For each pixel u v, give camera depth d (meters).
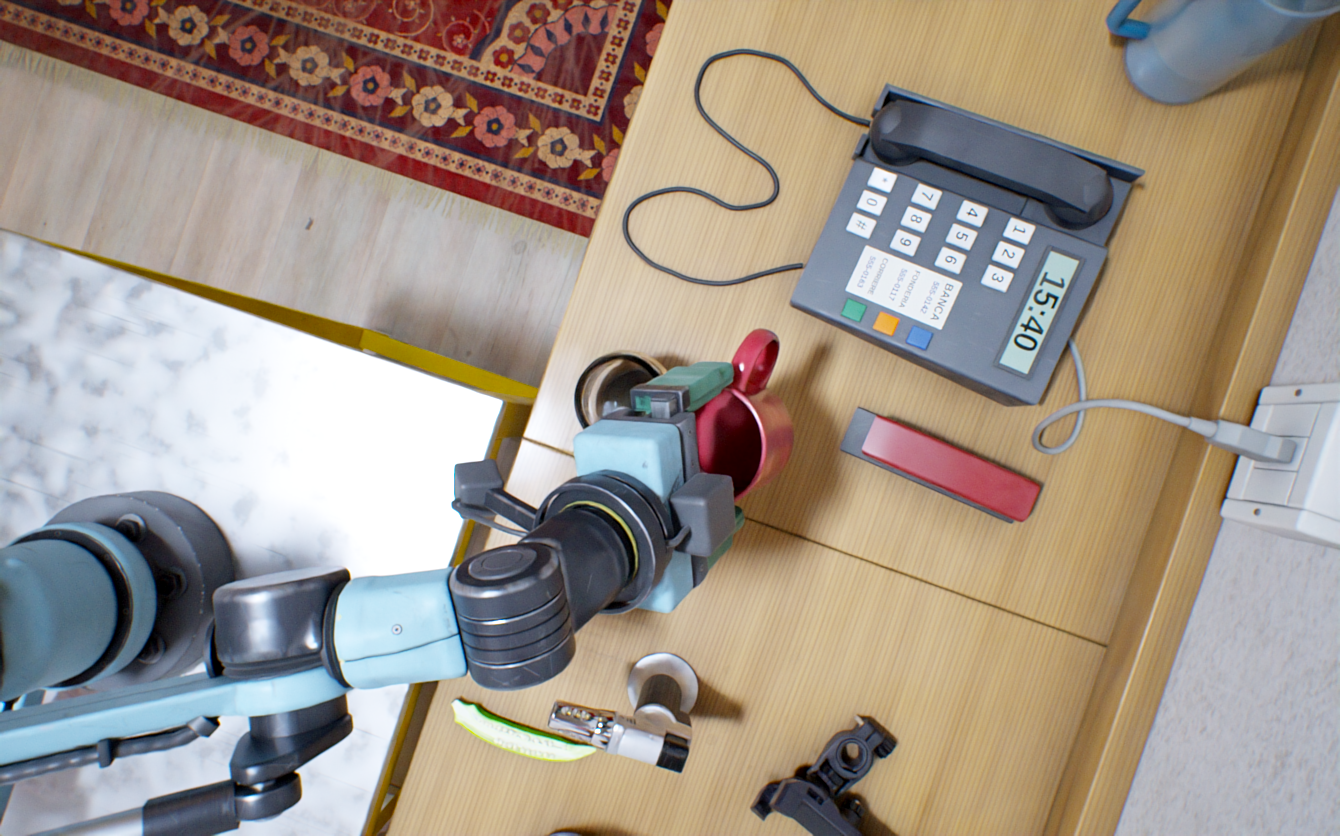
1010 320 0.667
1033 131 0.726
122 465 0.734
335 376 0.724
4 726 0.326
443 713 0.748
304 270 1.695
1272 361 0.661
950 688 0.721
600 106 1.658
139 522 0.683
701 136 0.744
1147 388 0.715
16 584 0.562
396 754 0.751
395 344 1.469
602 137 1.656
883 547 0.727
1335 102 0.662
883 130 0.690
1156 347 0.715
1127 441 0.715
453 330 1.673
